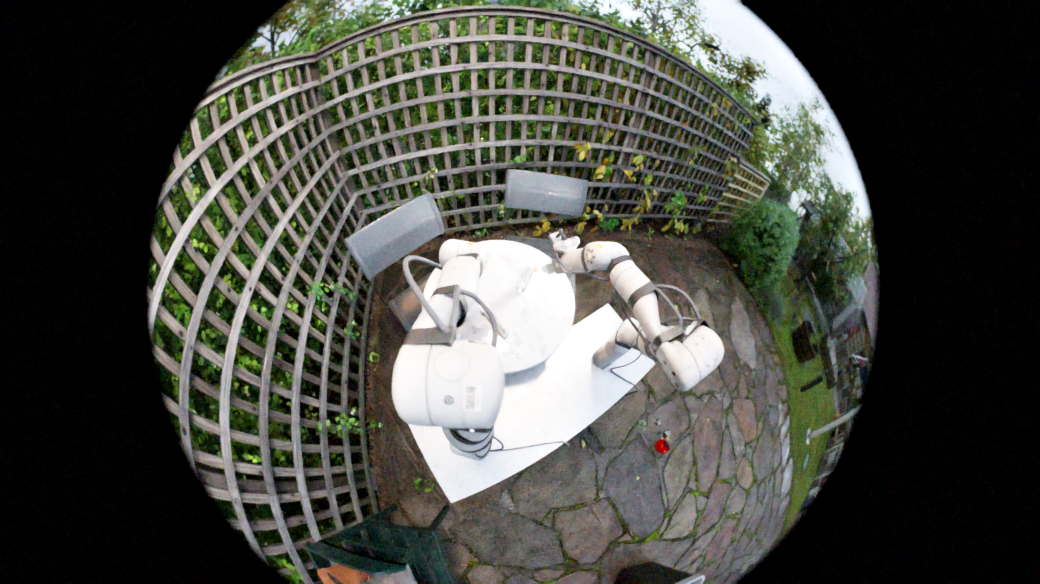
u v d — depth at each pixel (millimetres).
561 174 1758
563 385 874
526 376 890
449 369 180
